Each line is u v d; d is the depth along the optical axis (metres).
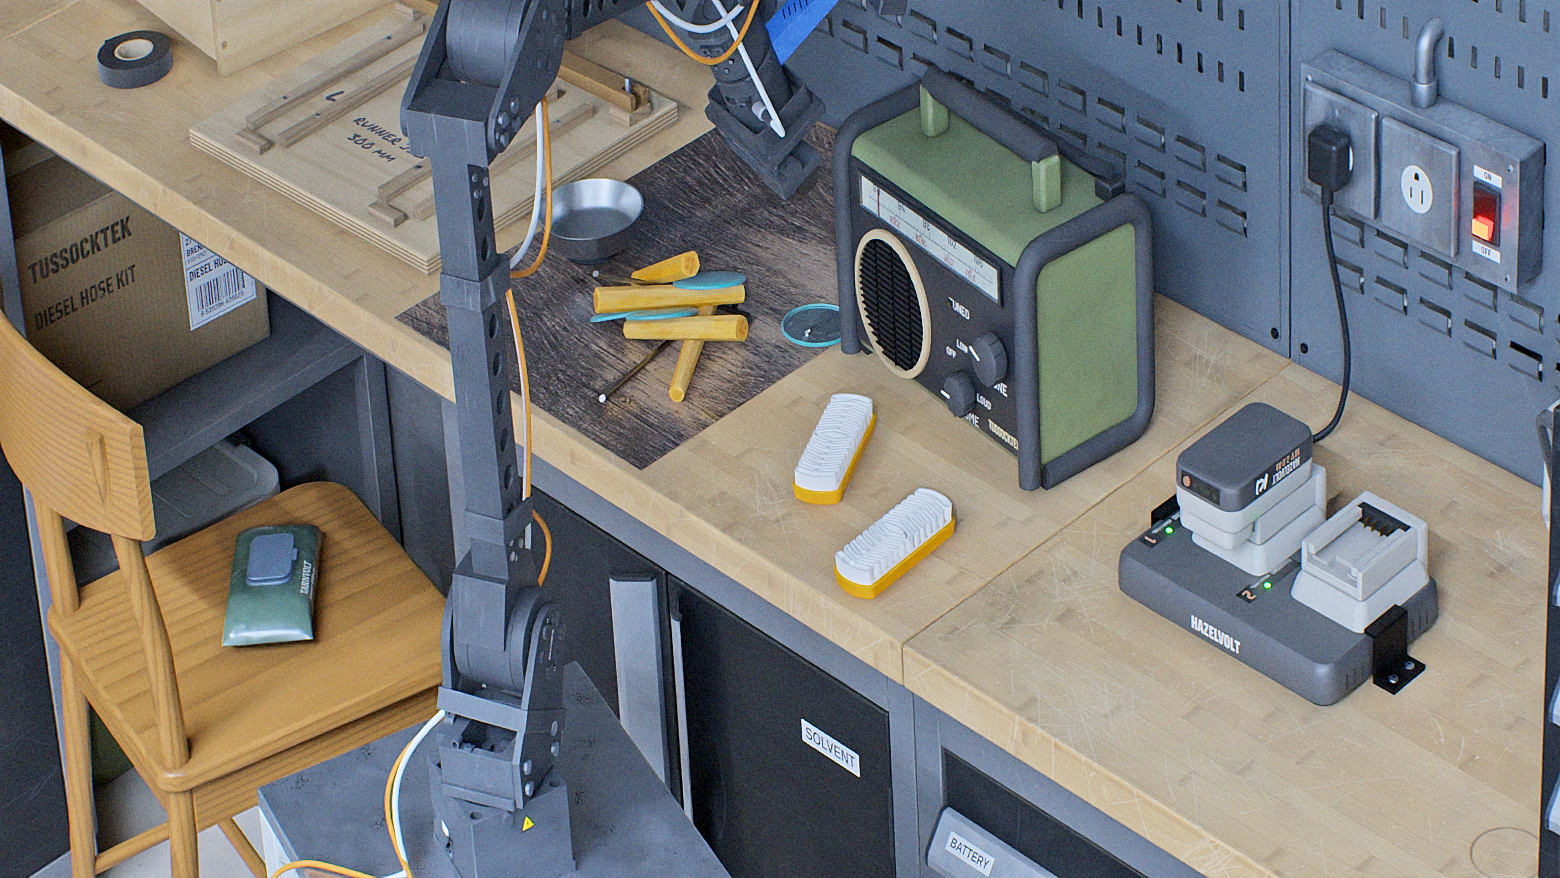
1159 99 3.752
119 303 4.882
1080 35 3.809
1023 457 3.555
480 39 3.008
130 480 4.099
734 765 3.694
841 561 3.477
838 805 3.586
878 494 3.602
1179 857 3.220
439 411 5.022
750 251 3.956
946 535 3.534
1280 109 3.633
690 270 3.776
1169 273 3.816
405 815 3.268
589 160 4.095
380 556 4.577
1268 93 3.639
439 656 4.413
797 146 3.500
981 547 3.524
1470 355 3.545
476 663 3.147
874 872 3.576
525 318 3.886
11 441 4.256
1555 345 3.463
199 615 4.509
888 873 3.560
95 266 4.843
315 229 4.059
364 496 5.229
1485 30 3.413
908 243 3.632
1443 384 3.582
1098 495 3.575
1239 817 3.198
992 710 3.349
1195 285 3.793
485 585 3.124
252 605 4.434
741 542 3.558
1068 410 3.574
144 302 4.906
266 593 4.442
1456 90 3.461
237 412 4.922
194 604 4.527
